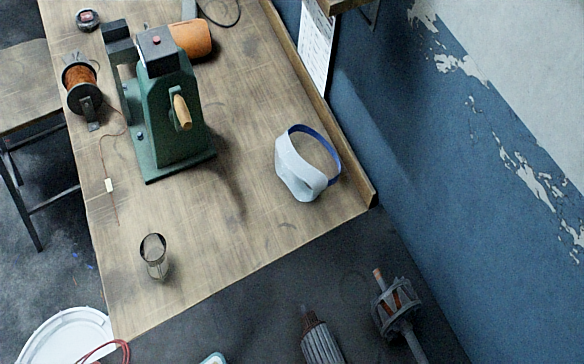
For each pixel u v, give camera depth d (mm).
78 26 1247
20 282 1759
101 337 1446
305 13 1113
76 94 1047
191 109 977
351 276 905
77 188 1759
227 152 1101
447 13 700
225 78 1219
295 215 1032
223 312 845
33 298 1734
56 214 1909
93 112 1086
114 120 1114
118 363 787
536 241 656
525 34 586
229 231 997
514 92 624
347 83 1042
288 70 1257
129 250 954
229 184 1056
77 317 1448
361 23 926
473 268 799
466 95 706
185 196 1030
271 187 1063
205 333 824
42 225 1879
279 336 833
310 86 1183
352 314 867
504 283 738
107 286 913
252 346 820
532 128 612
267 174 1080
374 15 867
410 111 847
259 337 829
